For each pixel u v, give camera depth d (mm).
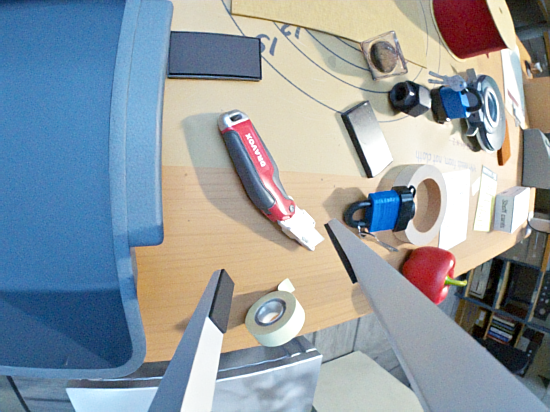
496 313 1814
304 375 287
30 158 148
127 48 95
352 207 266
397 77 297
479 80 349
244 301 244
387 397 1092
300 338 333
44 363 92
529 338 1464
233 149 201
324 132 258
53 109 151
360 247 80
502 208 468
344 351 1537
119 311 158
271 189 213
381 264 68
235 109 203
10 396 673
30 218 152
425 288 285
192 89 201
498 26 245
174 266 212
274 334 200
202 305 90
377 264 68
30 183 150
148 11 97
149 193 110
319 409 1055
